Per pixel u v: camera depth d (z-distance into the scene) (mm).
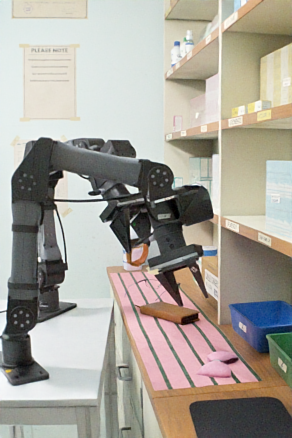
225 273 1466
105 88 2197
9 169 2165
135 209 1266
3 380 1058
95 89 2189
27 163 1029
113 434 1758
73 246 2271
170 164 2257
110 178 1090
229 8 1356
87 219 2266
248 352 1272
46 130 2173
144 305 1577
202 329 1443
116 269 2230
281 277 1502
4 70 2098
